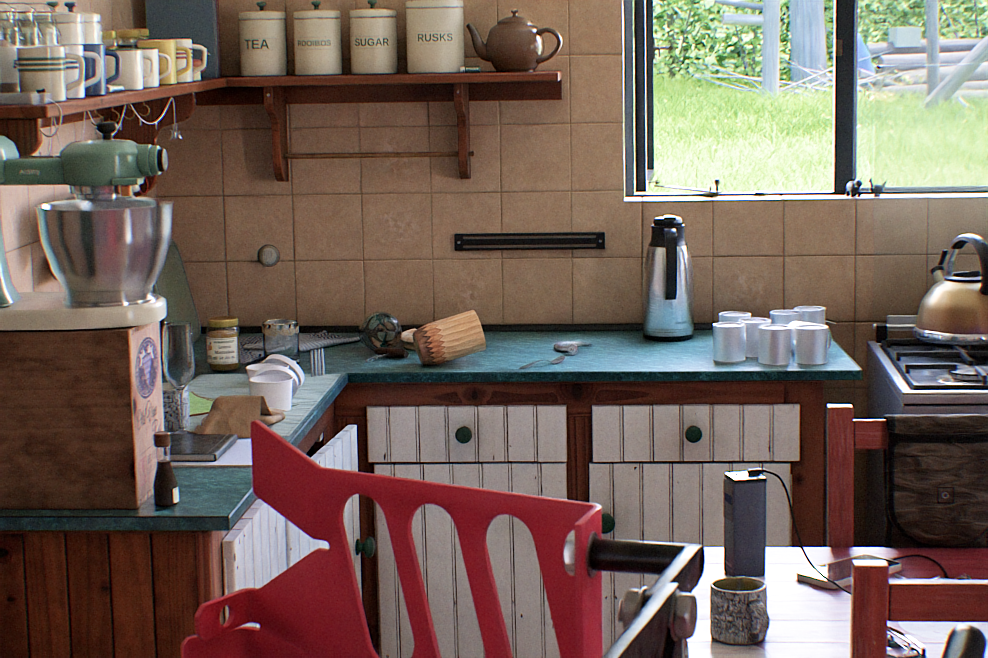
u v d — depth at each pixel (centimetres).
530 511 194.1
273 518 361.5
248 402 375.8
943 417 348.8
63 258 316.7
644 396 440.4
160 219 319.3
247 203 496.5
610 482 442.0
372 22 472.3
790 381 437.5
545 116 487.5
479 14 484.7
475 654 450.7
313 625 211.5
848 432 349.9
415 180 492.4
